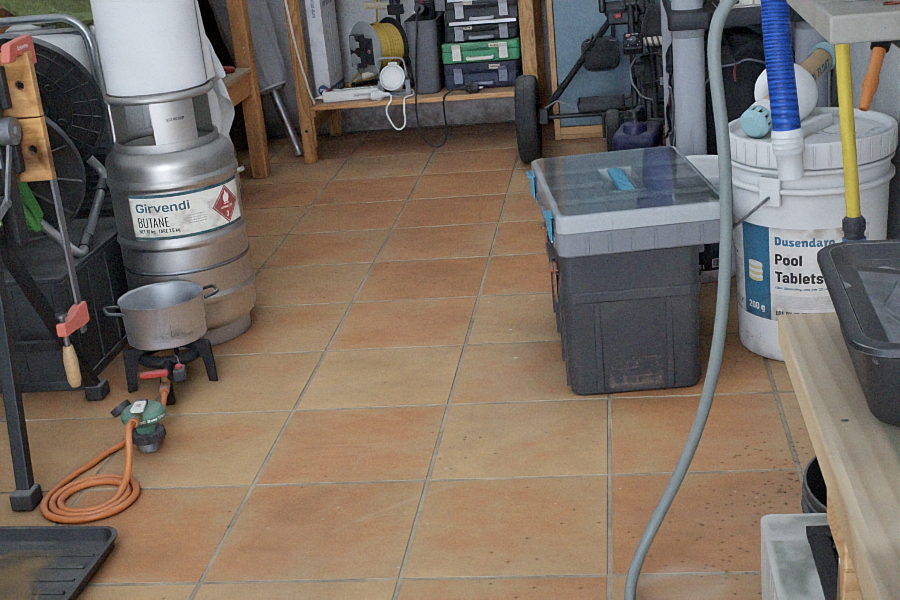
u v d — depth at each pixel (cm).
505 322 299.3
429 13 475.4
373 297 325.2
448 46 463.2
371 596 194.1
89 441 257.7
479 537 207.5
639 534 203.8
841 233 249.8
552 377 266.3
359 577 199.5
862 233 192.8
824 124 260.5
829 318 82.2
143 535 218.7
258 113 453.3
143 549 214.2
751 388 251.9
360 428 251.5
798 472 218.4
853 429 67.2
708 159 319.4
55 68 290.3
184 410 268.0
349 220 396.4
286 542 211.9
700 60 318.8
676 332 250.6
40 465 249.1
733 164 257.1
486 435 243.2
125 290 311.3
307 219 402.1
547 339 286.7
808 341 79.0
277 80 482.3
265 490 230.3
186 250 292.1
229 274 299.3
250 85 449.8
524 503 216.8
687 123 324.0
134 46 279.8
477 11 458.2
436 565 200.7
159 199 287.6
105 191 308.2
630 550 199.6
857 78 302.7
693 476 220.2
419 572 199.2
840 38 130.9
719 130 161.7
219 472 238.9
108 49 282.6
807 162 244.2
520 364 274.6
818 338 79.3
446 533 209.8
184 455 247.3
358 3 505.6
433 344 290.5
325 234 384.1
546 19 499.2
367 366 281.6
